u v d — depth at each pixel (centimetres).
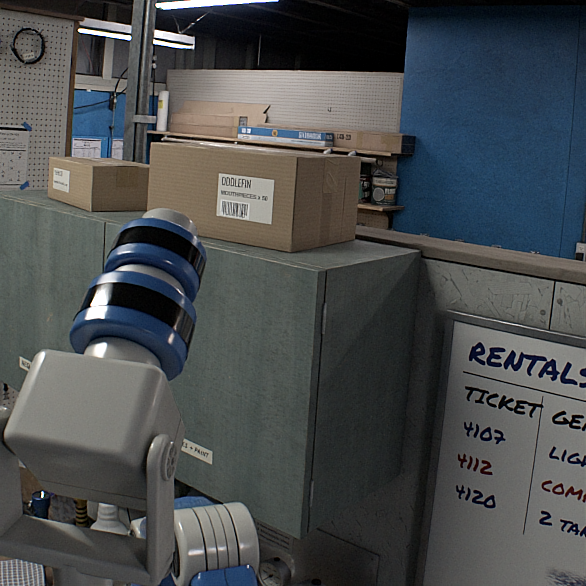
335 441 108.2
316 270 100.4
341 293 105.2
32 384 45.8
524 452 112.4
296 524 103.6
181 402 117.1
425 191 489.8
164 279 55.6
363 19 778.0
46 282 139.6
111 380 46.3
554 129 437.3
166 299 53.0
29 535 45.0
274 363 105.1
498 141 458.8
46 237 139.1
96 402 45.1
